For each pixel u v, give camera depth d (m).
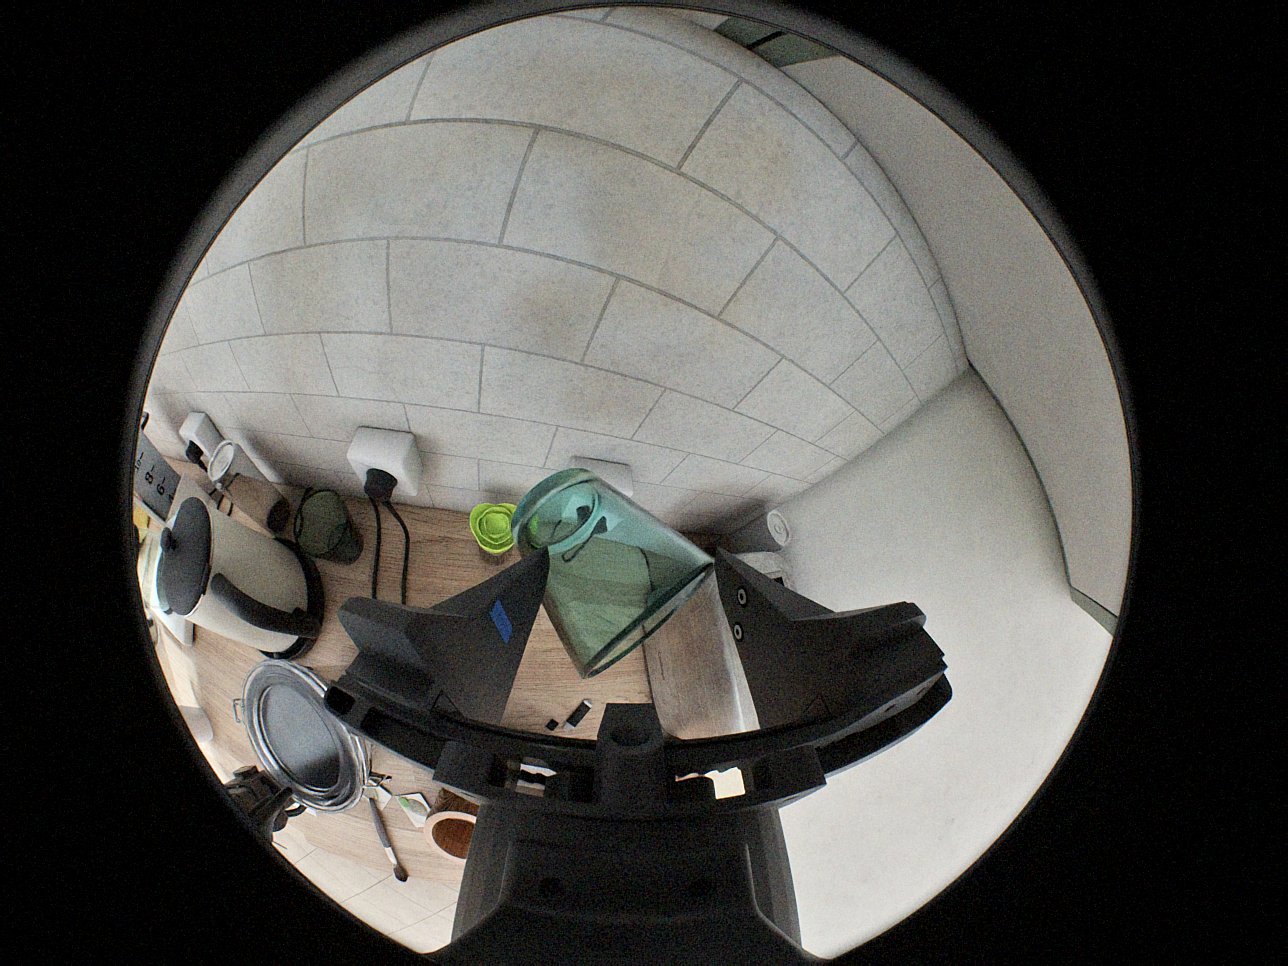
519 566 0.101
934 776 0.099
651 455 0.325
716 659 0.274
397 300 0.127
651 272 0.148
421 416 0.225
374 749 0.113
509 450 0.290
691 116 0.059
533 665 0.342
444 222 0.095
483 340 0.175
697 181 0.095
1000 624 0.120
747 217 0.112
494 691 0.073
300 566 0.215
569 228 0.118
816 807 0.230
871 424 0.295
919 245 0.091
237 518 0.178
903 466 0.290
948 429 0.224
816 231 0.112
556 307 0.163
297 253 0.058
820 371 0.222
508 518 0.332
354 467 0.211
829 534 0.397
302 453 0.219
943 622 0.198
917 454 0.270
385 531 0.331
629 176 0.093
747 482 0.404
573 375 0.217
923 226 0.073
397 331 0.147
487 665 0.071
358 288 0.107
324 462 0.245
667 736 0.353
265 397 0.132
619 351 0.201
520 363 0.199
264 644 0.118
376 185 0.056
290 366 0.125
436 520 0.377
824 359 0.209
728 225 0.118
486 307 0.153
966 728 0.101
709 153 0.079
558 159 0.080
